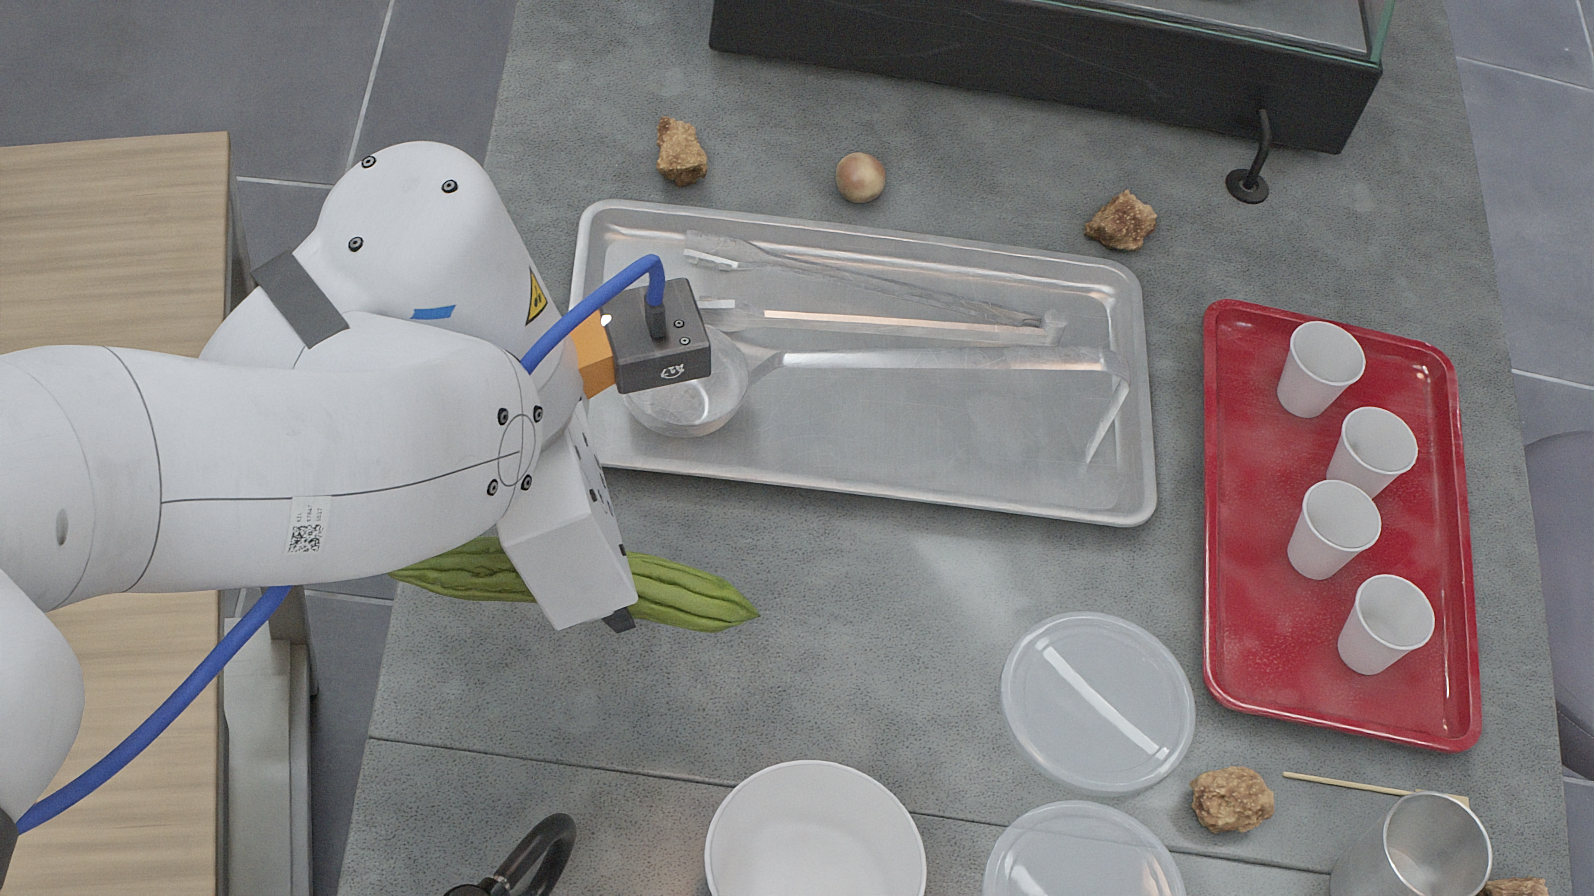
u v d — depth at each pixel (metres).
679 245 1.182
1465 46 2.539
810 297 1.167
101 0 2.512
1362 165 1.232
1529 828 1.036
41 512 0.546
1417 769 1.049
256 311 0.700
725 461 1.118
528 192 1.202
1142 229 1.174
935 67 1.216
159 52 2.470
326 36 2.482
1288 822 1.035
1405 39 1.286
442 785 1.038
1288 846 1.029
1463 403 1.153
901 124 1.231
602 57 1.251
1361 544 1.067
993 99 1.243
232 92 2.440
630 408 1.103
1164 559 1.100
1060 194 1.210
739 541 1.100
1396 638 1.064
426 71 2.456
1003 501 1.090
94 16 2.500
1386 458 1.104
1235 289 1.183
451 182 0.693
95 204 1.281
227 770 1.870
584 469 0.827
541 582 0.834
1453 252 1.203
